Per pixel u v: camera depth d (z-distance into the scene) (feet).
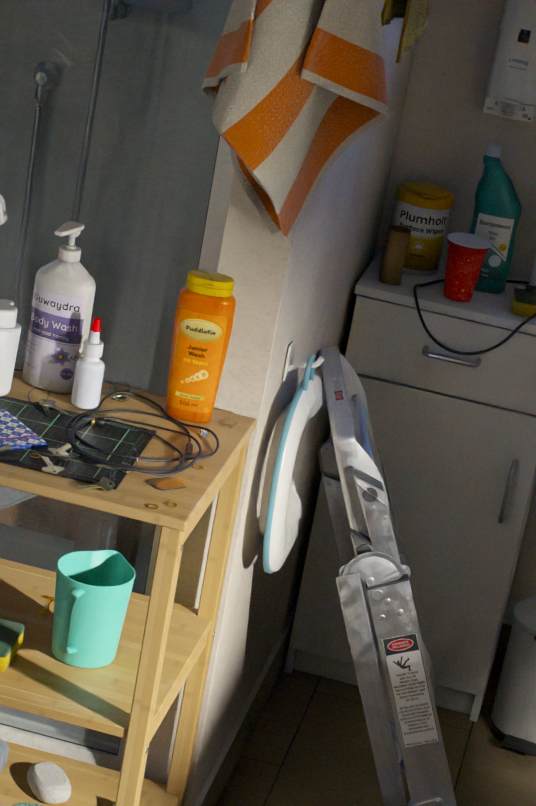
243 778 11.993
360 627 10.633
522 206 12.844
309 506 12.921
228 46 9.383
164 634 9.001
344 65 9.287
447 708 13.166
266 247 9.825
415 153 12.885
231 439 9.705
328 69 9.289
